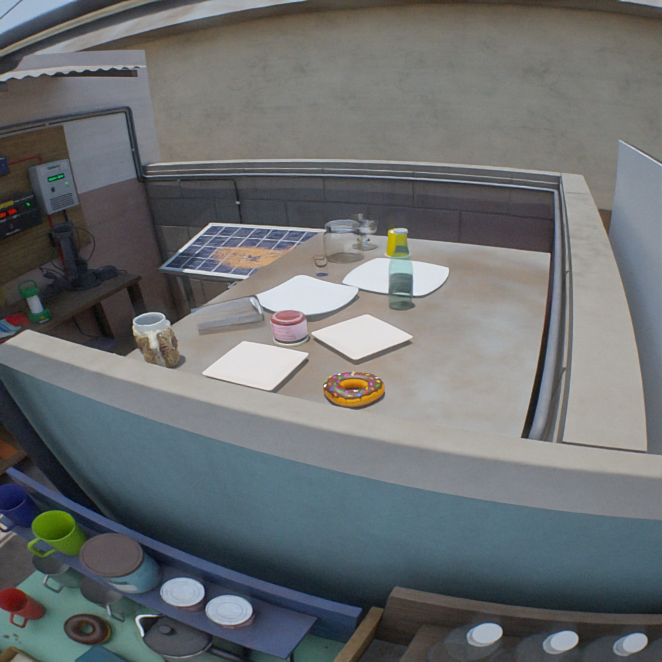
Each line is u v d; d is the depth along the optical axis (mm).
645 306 859
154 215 3163
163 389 650
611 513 368
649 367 733
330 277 1393
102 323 2884
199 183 2860
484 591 554
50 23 245
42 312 2066
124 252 3040
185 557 631
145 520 921
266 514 630
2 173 2052
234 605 562
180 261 2622
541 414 636
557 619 371
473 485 444
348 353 979
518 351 959
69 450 835
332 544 615
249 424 572
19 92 2003
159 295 3430
